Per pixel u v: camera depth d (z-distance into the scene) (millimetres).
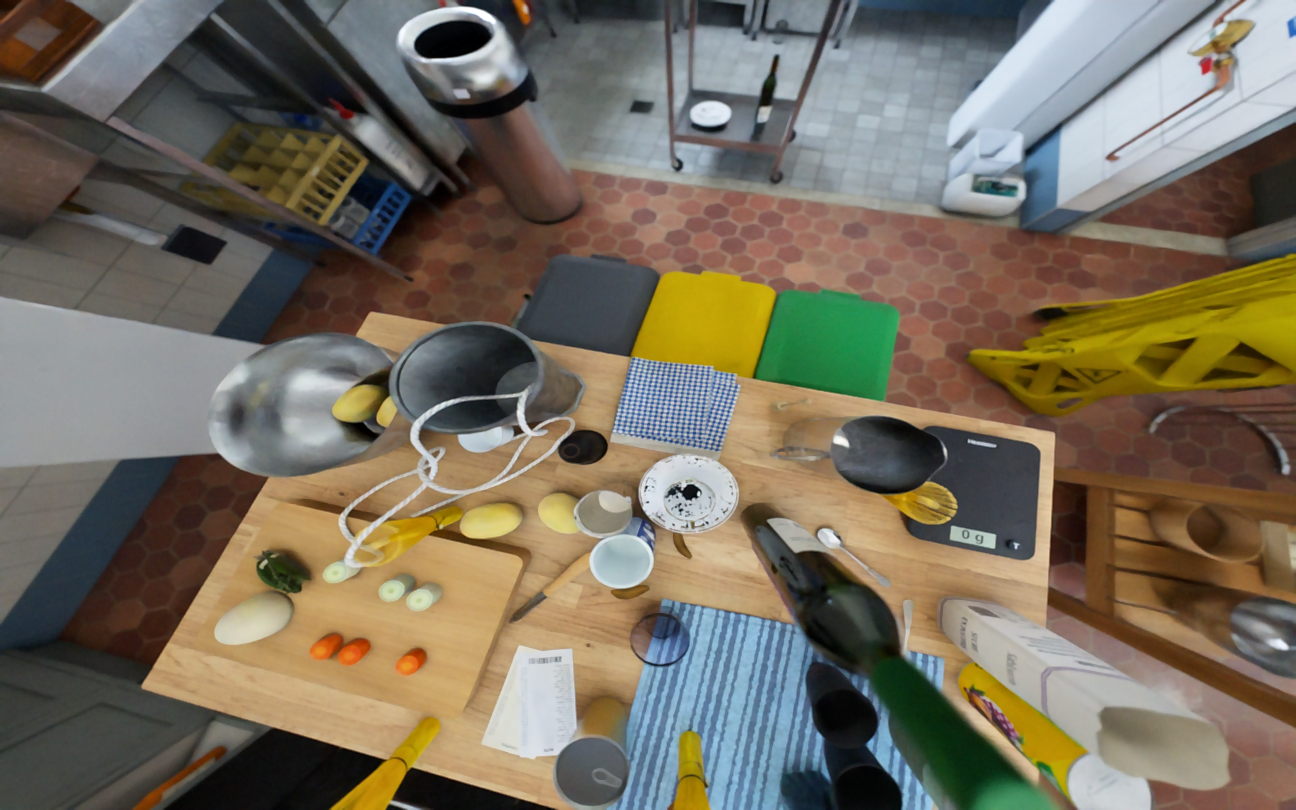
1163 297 1015
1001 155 1494
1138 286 1407
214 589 393
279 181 1098
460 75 901
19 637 1107
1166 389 900
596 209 1591
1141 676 1063
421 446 297
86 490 1143
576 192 1509
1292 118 914
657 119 1725
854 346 721
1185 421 1261
